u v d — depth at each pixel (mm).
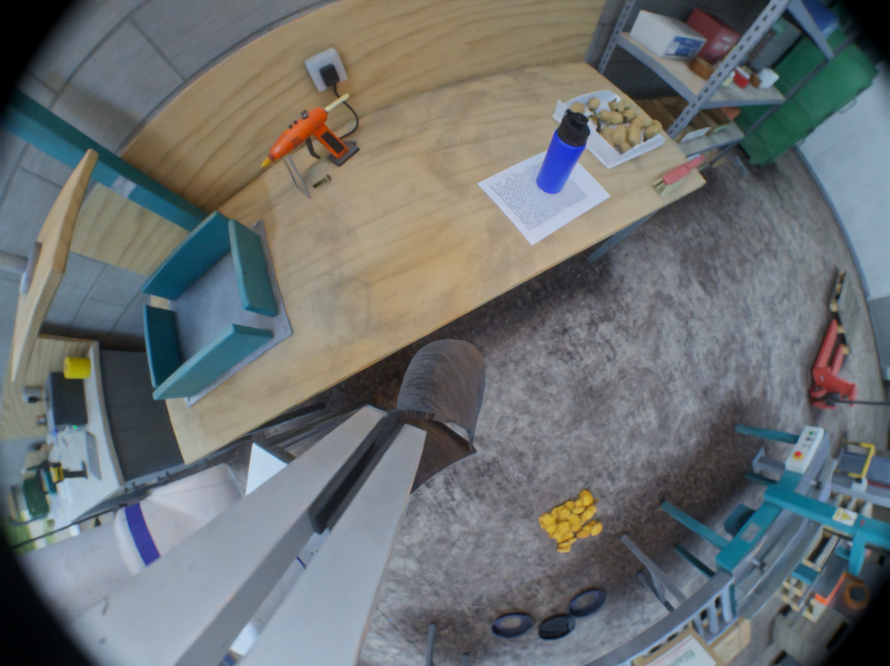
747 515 662
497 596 1083
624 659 417
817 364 1152
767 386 1231
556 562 1119
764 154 1382
